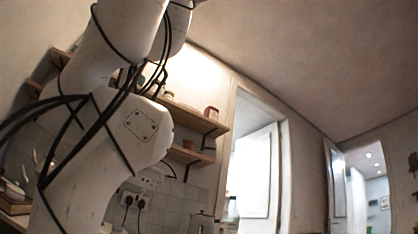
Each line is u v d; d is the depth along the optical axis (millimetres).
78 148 142
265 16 1290
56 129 195
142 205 844
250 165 2331
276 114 2094
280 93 2100
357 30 1113
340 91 1831
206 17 1390
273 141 2141
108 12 166
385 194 3612
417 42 823
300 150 2058
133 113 219
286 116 2113
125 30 183
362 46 1228
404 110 1703
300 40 1414
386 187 3676
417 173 1307
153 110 238
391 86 1470
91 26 171
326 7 1053
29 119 99
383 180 3875
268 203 1786
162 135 235
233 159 3357
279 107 2118
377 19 920
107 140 192
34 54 559
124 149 205
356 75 1552
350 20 1062
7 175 469
